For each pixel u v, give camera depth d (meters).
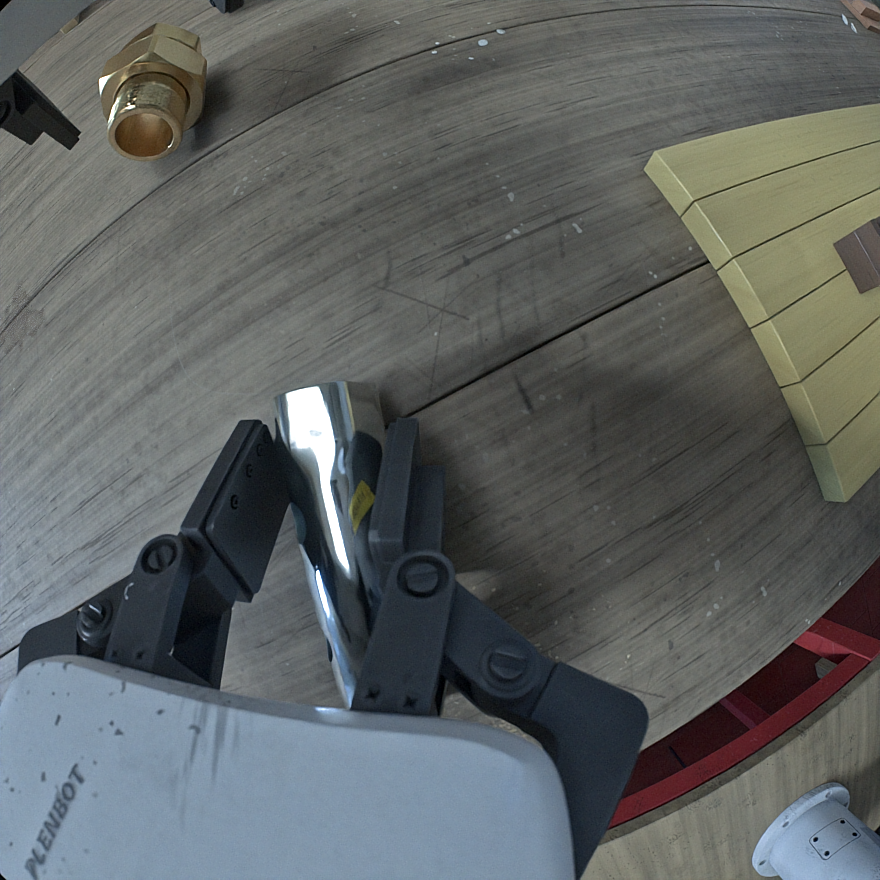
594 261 0.131
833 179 0.120
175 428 0.131
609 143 0.134
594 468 0.127
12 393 0.135
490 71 0.138
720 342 0.128
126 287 0.136
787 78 0.137
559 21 0.140
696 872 0.227
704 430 0.127
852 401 0.114
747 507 0.125
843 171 0.120
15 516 0.131
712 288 0.130
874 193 0.119
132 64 0.095
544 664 0.068
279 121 0.139
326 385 0.100
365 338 0.131
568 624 0.124
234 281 0.134
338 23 0.143
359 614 0.098
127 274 0.136
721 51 0.138
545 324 0.130
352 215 0.134
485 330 0.131
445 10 0.142
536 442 0.128
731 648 0.121
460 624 0.071
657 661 0.122
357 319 0.132
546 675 0.066
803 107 0.135
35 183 0.144
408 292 0.132
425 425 0.129
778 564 0.123
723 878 0.224
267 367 0.132
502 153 0.135
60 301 0.137
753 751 0.253
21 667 0.056
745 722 0.542
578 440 0.128
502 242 0.132
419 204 0.134
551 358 0.129
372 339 0.131
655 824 0.234
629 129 0.135
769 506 0.124
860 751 0.228
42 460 0.133
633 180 0.133
